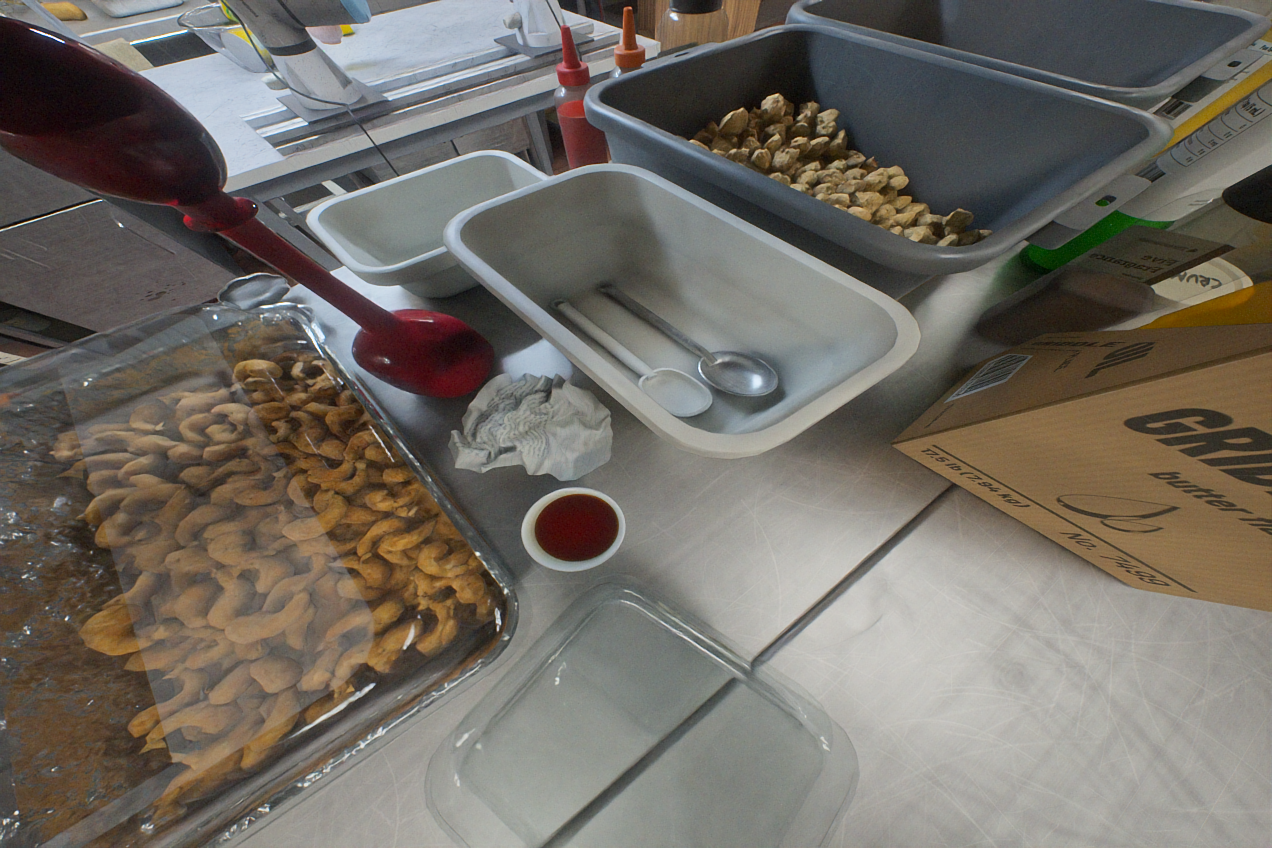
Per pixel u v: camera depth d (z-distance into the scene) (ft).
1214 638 0.896
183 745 0.825
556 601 0.973
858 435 1.172
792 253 0.904
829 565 0.996
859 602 0.953
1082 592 0.950
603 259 1.406
